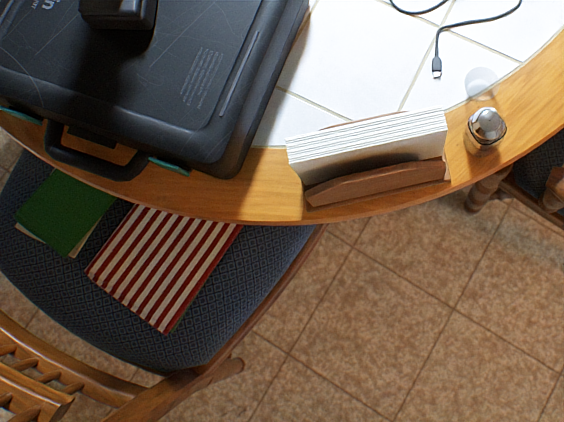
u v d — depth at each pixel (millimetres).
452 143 815
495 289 1492
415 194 798
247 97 746
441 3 867
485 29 860
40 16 771
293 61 846
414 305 1481
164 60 755
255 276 1032
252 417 1413
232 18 771
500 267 1507
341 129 682
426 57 849
